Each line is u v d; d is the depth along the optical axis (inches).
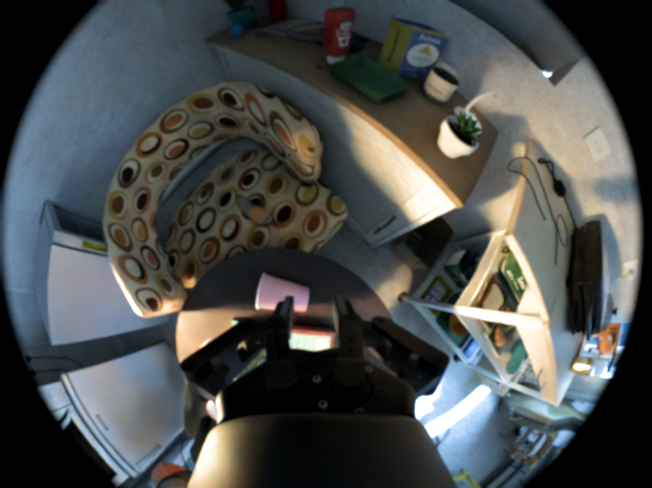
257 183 25.67
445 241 34.98
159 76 17.91
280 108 15.53
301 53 15.40
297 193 25.76
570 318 5.48
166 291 15.87
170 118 15.67
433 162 12.56
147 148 15.61
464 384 33.89
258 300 14.97
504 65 7.81
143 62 12.95
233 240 23.96
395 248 39.06
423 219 18.21
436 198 14.92
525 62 5.29
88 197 19.18
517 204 8.34
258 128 19.58
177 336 16.50
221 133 22.82
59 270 7.30
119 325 19.15
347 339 3.40
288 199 25.40
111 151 19.58
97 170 18.58
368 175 21.71
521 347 17.69
